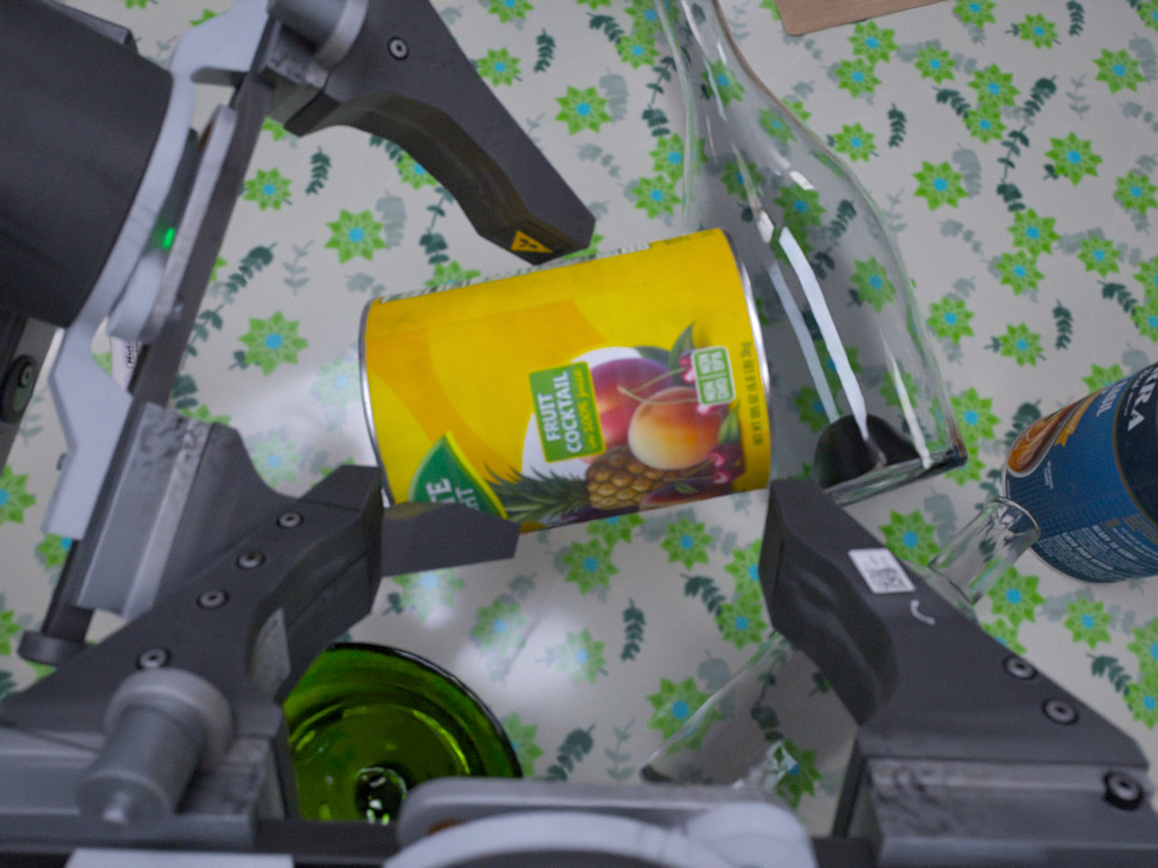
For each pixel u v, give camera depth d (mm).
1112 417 371
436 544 211
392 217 458
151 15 477
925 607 163
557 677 407
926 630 157
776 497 195
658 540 427
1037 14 523
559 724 402
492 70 485
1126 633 433
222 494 182
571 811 111
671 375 226
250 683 142
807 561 181
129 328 164
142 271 163
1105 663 429
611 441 231
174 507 177
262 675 160
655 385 227
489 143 225
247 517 185
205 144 176
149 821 117
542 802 110
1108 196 496
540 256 255
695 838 108
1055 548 422
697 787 112
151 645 148
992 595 433
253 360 433
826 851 128
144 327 166
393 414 230
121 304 166
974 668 149
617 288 234
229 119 175
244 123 196
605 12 500
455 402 229
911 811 127
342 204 458
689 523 430
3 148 149
